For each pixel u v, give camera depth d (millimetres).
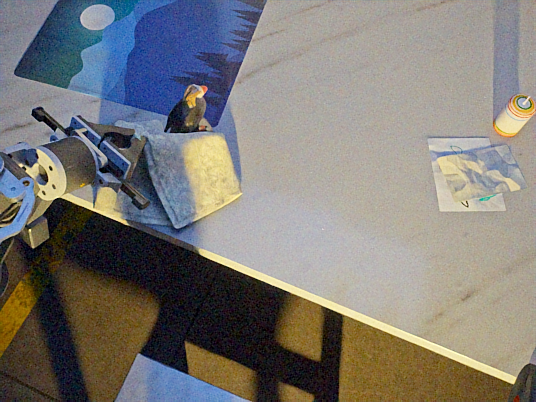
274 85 801
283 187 727
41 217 535
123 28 845
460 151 754
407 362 1331
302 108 784
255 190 724
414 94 797
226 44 833
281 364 1326
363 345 1348
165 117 774
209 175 709
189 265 1434
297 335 1357
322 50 832
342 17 862
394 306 657
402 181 733
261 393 1295
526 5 878
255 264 679
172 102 784
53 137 553
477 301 661
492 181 733
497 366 627
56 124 570
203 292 1403
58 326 1359
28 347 1336
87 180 536
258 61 821
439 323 649
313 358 1333
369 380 1312
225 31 845
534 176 739
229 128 767
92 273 1421
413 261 683
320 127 770
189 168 691
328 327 1367
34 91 791
